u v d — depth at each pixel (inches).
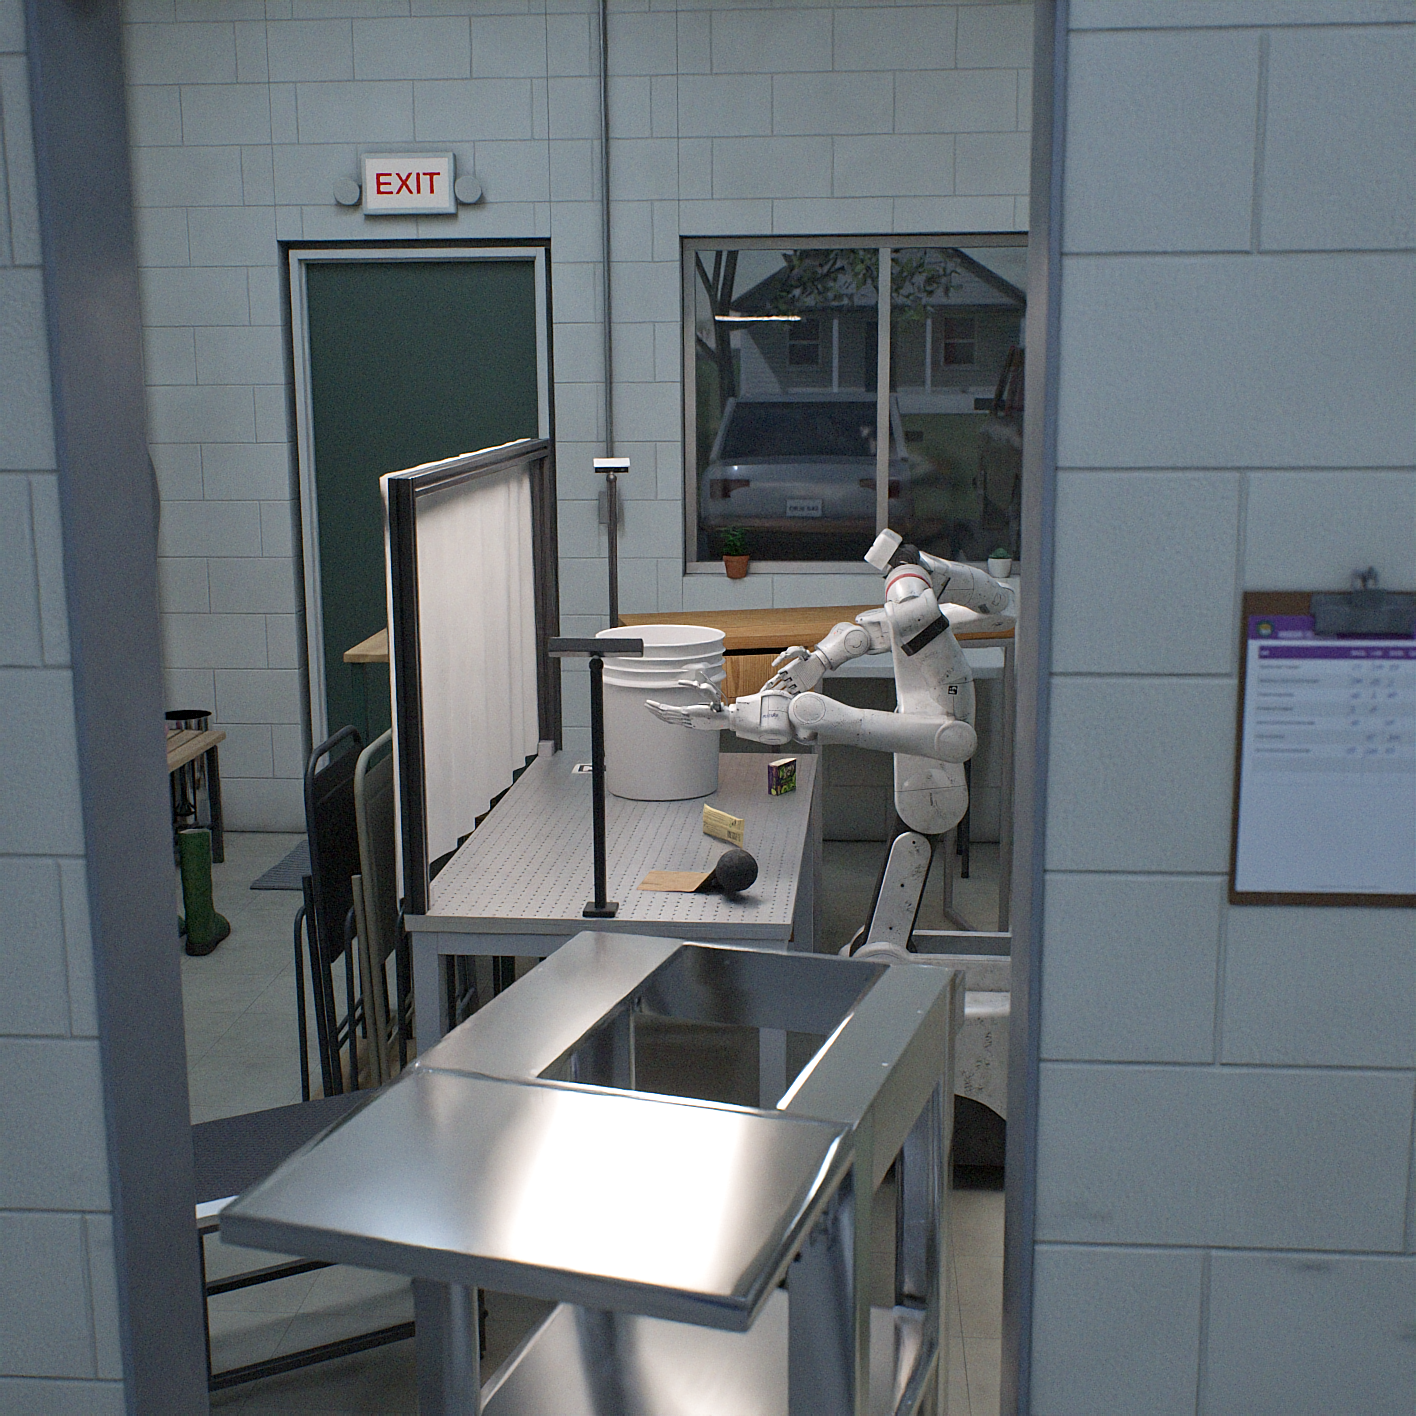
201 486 258.80
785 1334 100.86
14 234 72.35
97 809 76.66
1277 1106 74.77
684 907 135.02
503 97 245.48
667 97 243.75
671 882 141.01
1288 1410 77.22
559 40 243.52
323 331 257.40
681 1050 183.54
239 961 211.27
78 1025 78.47
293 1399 123.06
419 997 135.33
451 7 243.87
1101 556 71.22
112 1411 81.83
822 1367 81.41
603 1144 77.39
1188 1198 75.82
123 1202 79.73
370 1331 131.50
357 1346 122.81
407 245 255.86
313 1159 76.17
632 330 249.83
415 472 133.41
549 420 255.32
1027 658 76.02
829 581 254.03
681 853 149.41
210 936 214.58
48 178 71.56
